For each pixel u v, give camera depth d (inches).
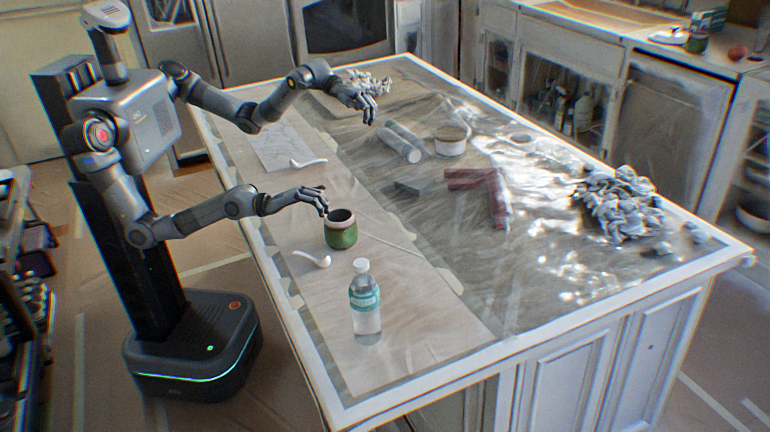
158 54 129.78
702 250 53.26
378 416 39.65
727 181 100.11
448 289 50.41
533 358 48.19
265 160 73.70
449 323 46.80
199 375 79.01
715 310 95.18
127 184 59.02
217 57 136.10
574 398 56.58
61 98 61.21
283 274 53.44
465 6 162.60
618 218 54.91
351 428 39.02
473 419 55.73
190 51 132.54
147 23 125.50
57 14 142.01
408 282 51.52
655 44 105.79
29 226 116.41
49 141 156.26
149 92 63.79
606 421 62.20
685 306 56.70
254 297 104.40
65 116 62.54
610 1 135.37
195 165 151.24
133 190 59.57
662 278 50.19
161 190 140.45
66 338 97.80
